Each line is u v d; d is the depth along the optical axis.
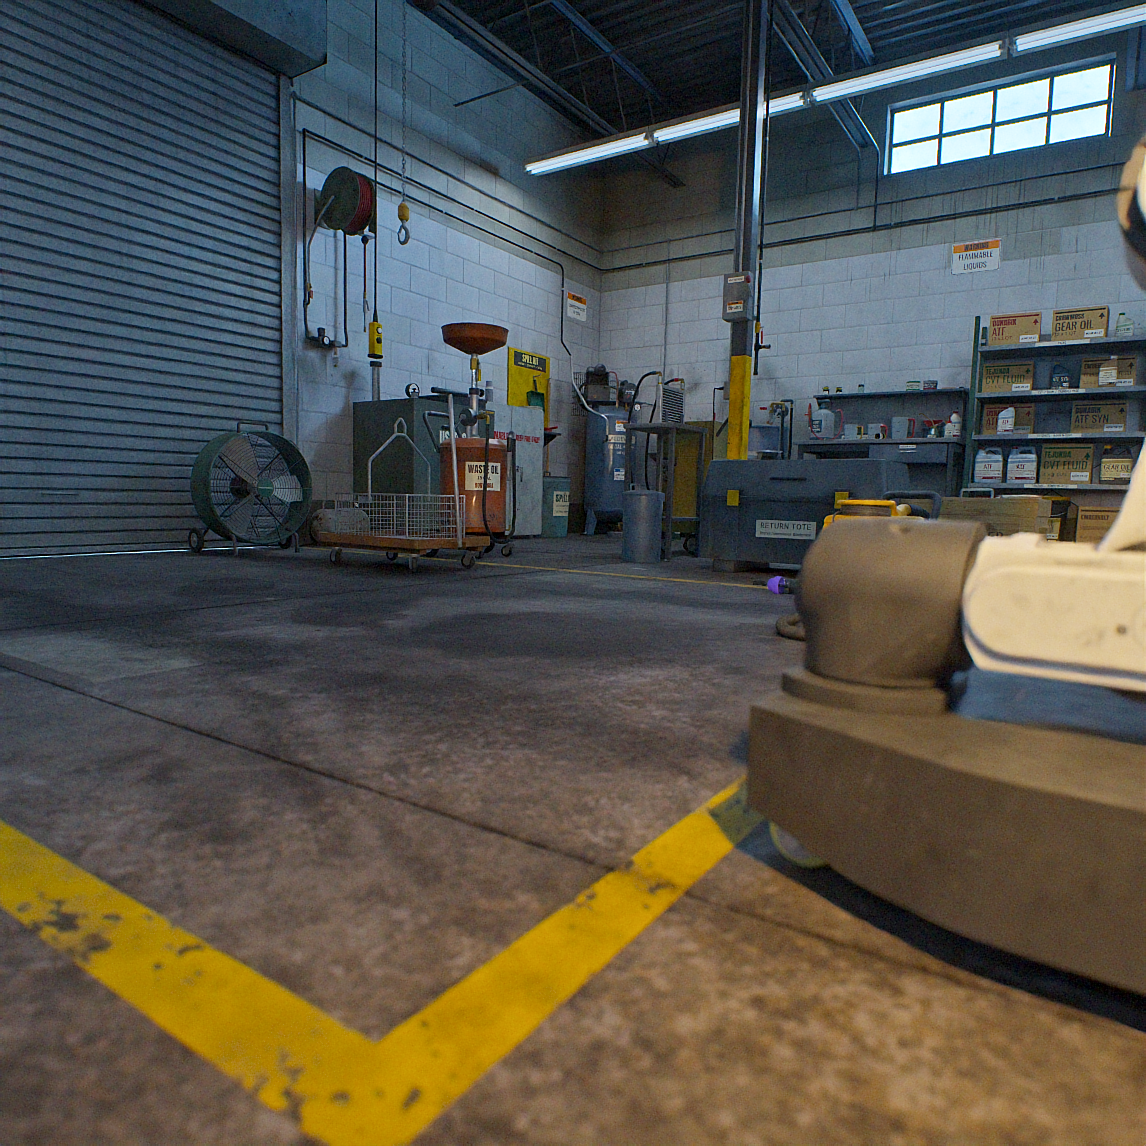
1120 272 5.837
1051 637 0.668
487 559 4.573
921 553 0.762
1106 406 5.704
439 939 0.659
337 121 5.428
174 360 4.578
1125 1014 0.577
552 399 7.790
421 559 4.464
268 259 5.018
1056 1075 0.514
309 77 5.214
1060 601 0.662
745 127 4.588
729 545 4.041
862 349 6.916
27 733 1.173
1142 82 5.579
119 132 4.210
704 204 7.625
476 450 4.517
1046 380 6.157
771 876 0.784
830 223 6.980
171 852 0.803
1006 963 0.641
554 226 7.535
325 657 1.769
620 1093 0.492
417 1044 0.531
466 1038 0.538
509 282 7.096
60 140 3.979
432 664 1.724
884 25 6.123
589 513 7.776
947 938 0.677
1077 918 0.560
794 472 3.840
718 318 7.638
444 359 6.490
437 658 1.788
